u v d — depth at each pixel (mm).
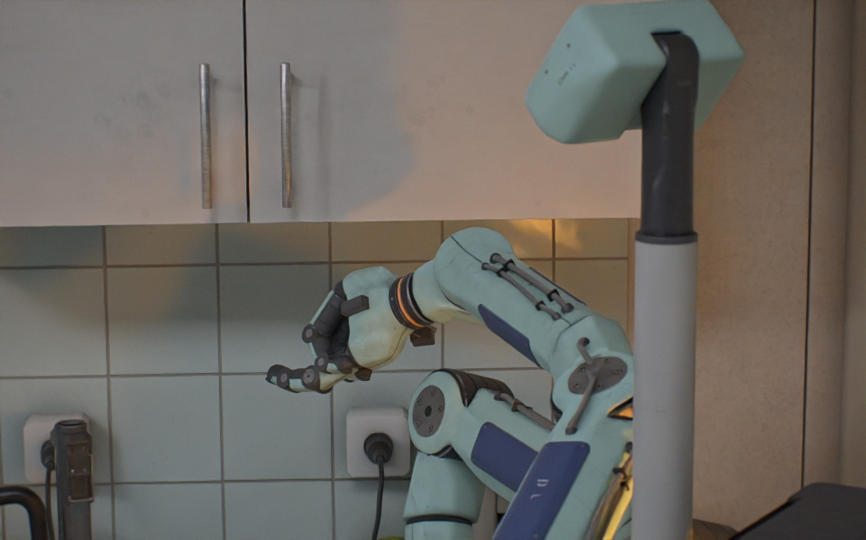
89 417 3003
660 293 1847
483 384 2465
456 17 2605
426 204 2644
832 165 3000
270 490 3036
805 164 2998
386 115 2622
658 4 1855
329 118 2619
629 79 1804
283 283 2984
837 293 3033
